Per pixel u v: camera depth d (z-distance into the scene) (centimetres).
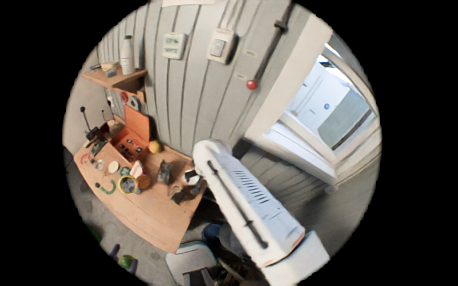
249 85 26.2
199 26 20.6
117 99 58.1
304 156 40.5
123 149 61.0
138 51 29.0
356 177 34.2
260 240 9.2
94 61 29.4
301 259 5.4
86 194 68.7
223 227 82.8
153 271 52.8
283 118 51.9
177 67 32.6
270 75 26.4
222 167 19.7
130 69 28.6
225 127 45.8
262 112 35.0
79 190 63.5
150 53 29.5
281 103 30.4
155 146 62.5
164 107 48.6
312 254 5.5
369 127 21.8
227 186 16.8
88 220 50.2
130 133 69.1
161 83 39.2
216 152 24.7
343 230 25.2
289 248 7.0
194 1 13.7
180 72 33.8
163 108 49.3
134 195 47.5
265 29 17.4
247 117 39.2
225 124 44.7
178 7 15.6
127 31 20.9
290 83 25.1
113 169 48.5
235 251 53.1
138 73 31.7
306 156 41.1
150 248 72.9
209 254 74.5
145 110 54.9
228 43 21.1
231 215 14.7
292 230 9.6
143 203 47.1
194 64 30.6
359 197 26.6
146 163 62.6
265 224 10.3
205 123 47.7
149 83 40.6
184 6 15.2
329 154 44.4
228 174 18.3
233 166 21.5
